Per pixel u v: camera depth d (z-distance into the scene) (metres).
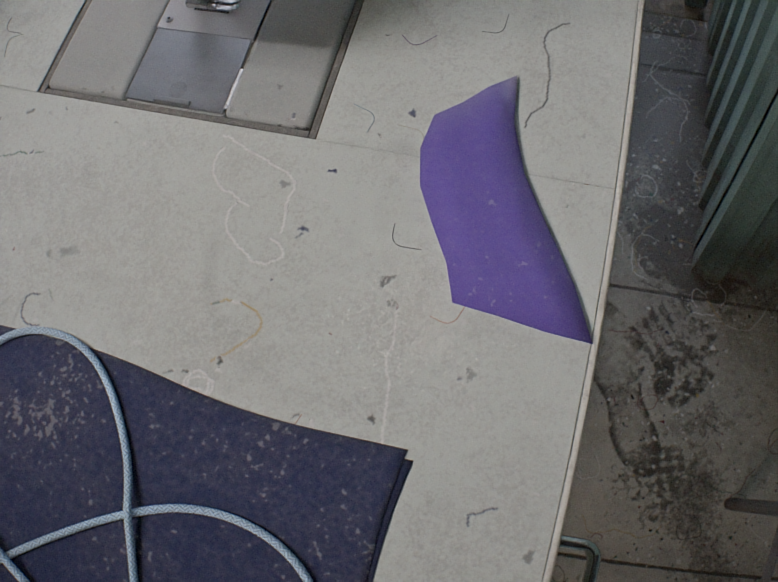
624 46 0.454
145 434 0.365
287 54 0.469
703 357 1.099
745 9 1.045
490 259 0.395
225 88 0.461
